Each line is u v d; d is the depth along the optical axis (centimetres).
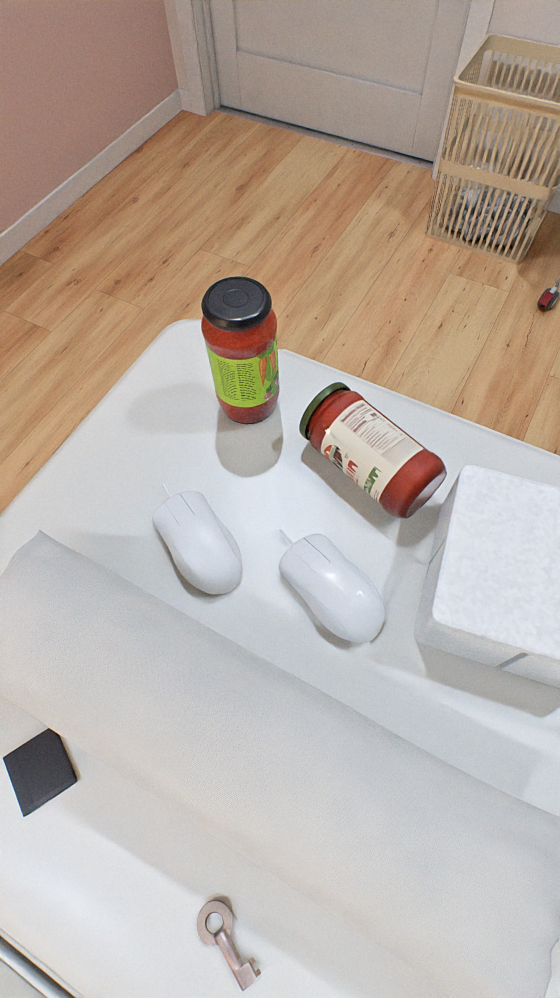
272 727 33.9
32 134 161.1
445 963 31.0
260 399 56.3
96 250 171.7
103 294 161.7
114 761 35.6
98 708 35.0
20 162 161.4
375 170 189.5
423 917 30.7
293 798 31.9
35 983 39.5
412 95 176.2
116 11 169.0
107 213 181.0
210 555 49.3
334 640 48.7
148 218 179.1
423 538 53.4
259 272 164.9
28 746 44.5
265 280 163.1
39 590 38.1
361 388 63.3
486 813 33.7
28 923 39.6
